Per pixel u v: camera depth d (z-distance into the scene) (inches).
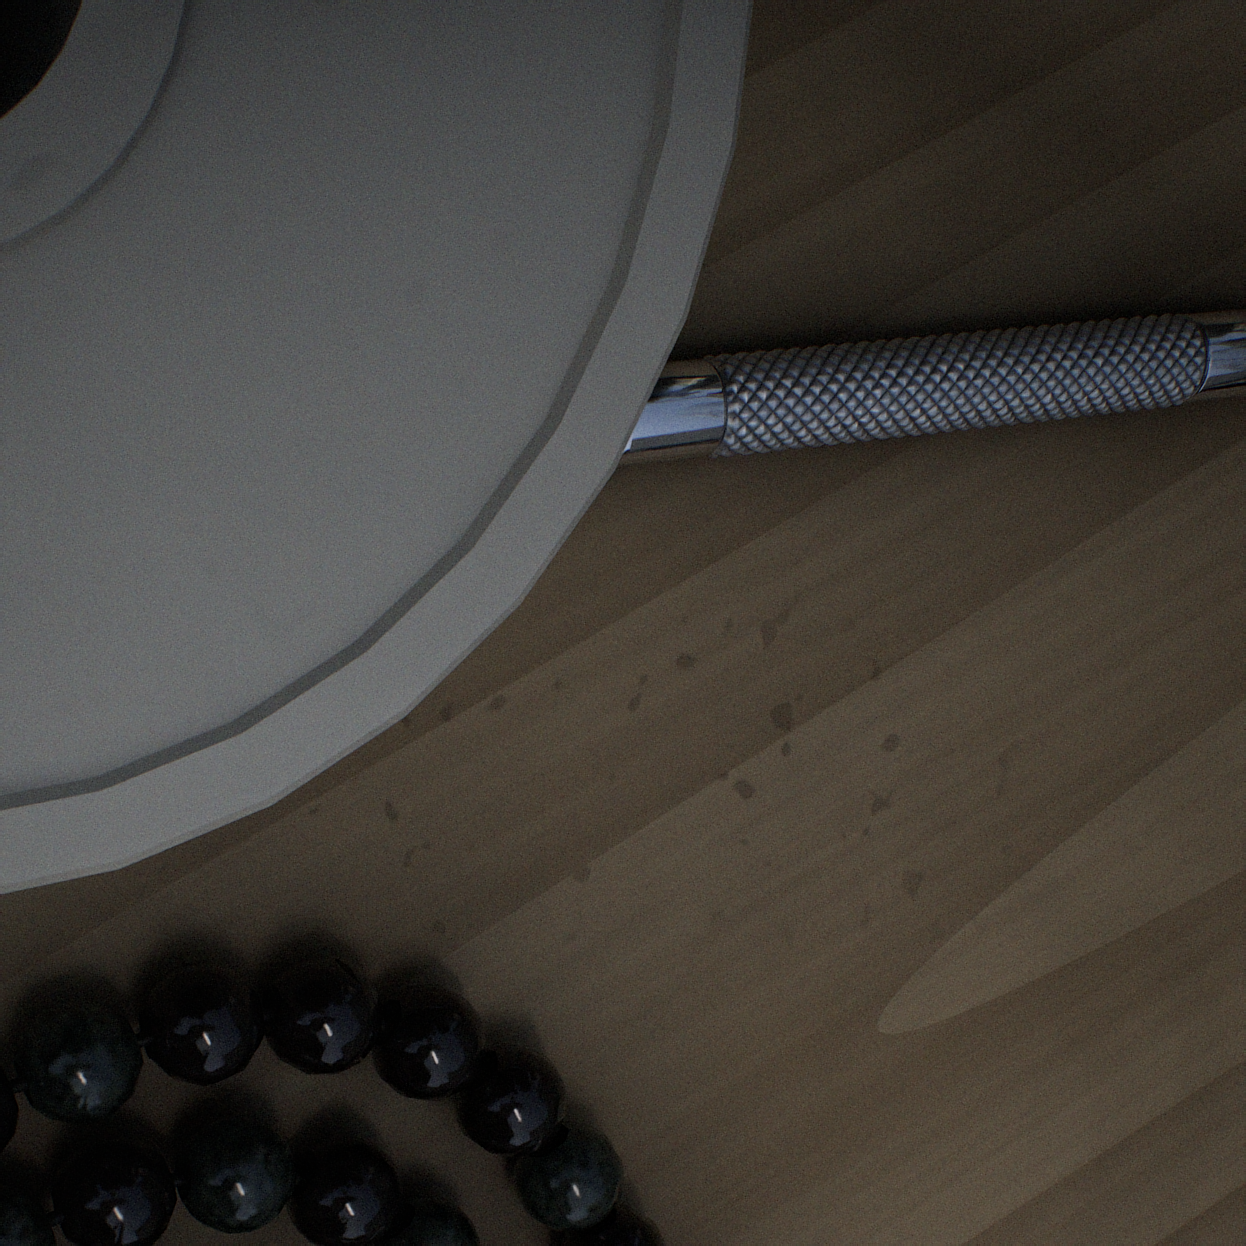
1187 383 7.18
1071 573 7.59
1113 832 8.08
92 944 6.44
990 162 6.91
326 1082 6.95
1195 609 7.89
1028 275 7.11
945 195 6.88
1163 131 7.15
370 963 6.88
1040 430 7.33
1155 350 7.08
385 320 3.65
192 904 6.54
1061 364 6.92
